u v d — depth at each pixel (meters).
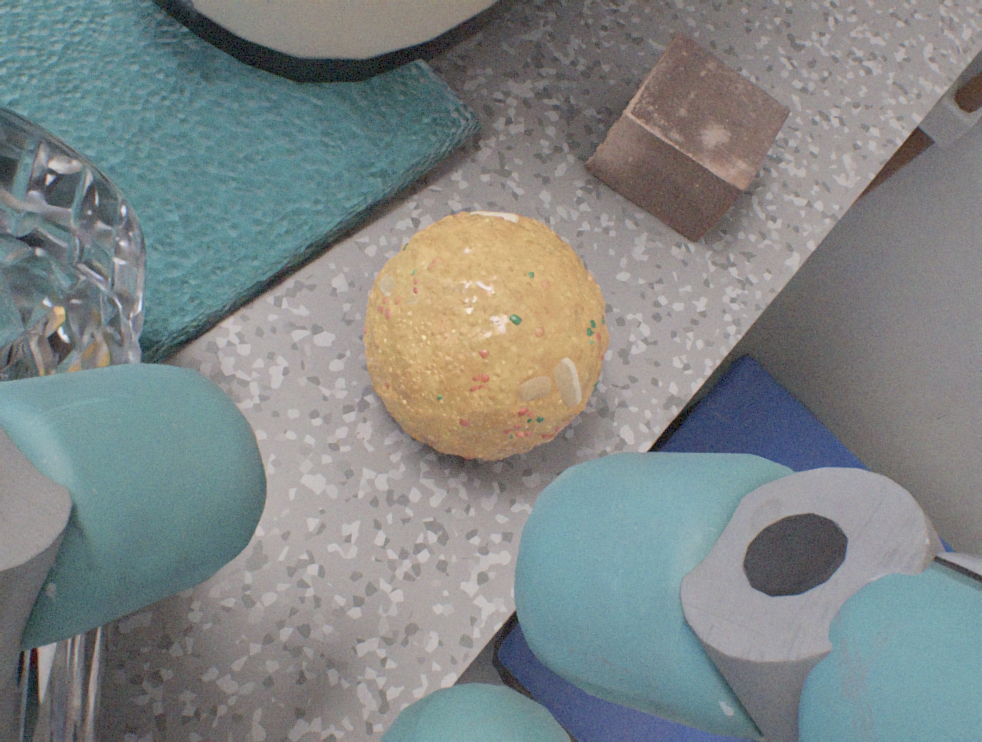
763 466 0.080
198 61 0.196
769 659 0.062
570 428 0.197
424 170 0.203
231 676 0.164
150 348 0.178
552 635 0.085
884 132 0.251
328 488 0.179
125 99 0.190
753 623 0.065
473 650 0.176
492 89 0.222
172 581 0.088
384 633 0.173
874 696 0.056
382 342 0.162
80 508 0.077
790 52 0.252
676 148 0.200
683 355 0.210
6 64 0.186
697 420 0.627
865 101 0.253
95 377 0.088
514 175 0.215
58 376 0.088
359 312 0.193
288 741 0.162
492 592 0.181
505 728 0.100
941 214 0.560
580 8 0.238
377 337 0.162
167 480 0.084
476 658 0.714
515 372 0.154
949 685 0.052
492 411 0.156
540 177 0.217
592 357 0.163
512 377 0.154
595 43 0.235
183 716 0.160
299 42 0.186
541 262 0.159
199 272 0.185
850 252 0.631
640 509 0.080
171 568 0.086
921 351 0.647
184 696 0.161
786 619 0.064
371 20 0.183
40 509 0.073
